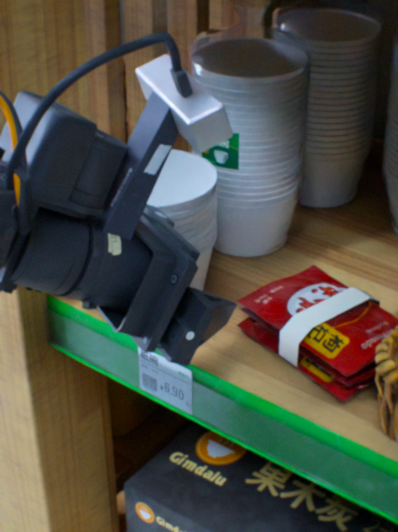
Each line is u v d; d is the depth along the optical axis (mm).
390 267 926
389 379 685
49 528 1015
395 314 861
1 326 897
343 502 972
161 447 1354
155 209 744
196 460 1026
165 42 596
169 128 632
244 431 793
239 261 936
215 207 834
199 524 949
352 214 1011
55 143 593
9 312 878
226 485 994
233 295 888
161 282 660
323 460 748
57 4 778
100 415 1020
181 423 1377
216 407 802
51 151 593
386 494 721
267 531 940
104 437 1040
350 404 760
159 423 1376
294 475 1005
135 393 1331
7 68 759
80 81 831
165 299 660
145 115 645
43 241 623
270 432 773
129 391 1319
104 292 661
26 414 937
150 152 636
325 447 741
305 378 788
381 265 929
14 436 972
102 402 1015
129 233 665
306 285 834
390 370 686
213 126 607
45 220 627
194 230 814
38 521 1021
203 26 996
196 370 797
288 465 771
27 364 900
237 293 890
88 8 883
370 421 743
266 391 775
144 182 647
